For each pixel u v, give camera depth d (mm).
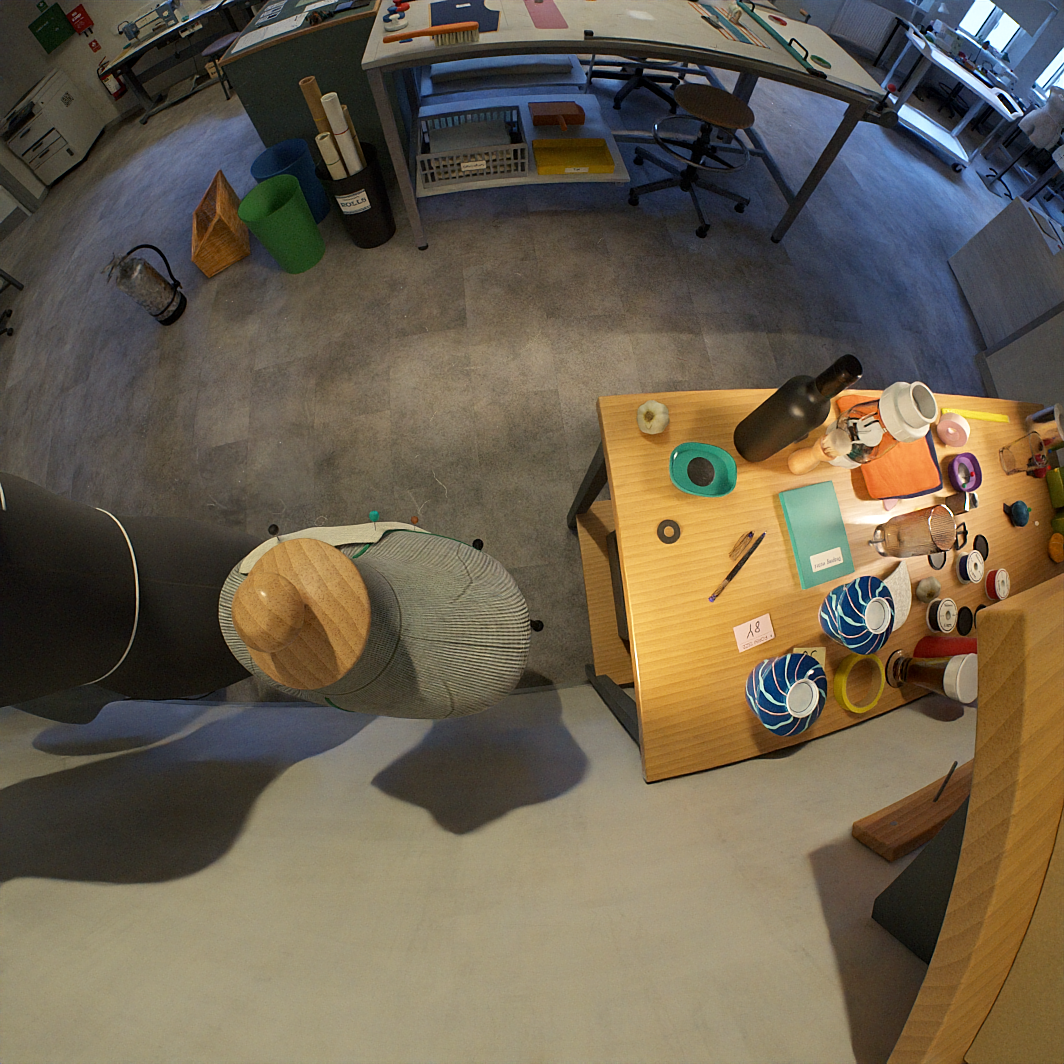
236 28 1660
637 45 809
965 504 589
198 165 1851
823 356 1651
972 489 628
